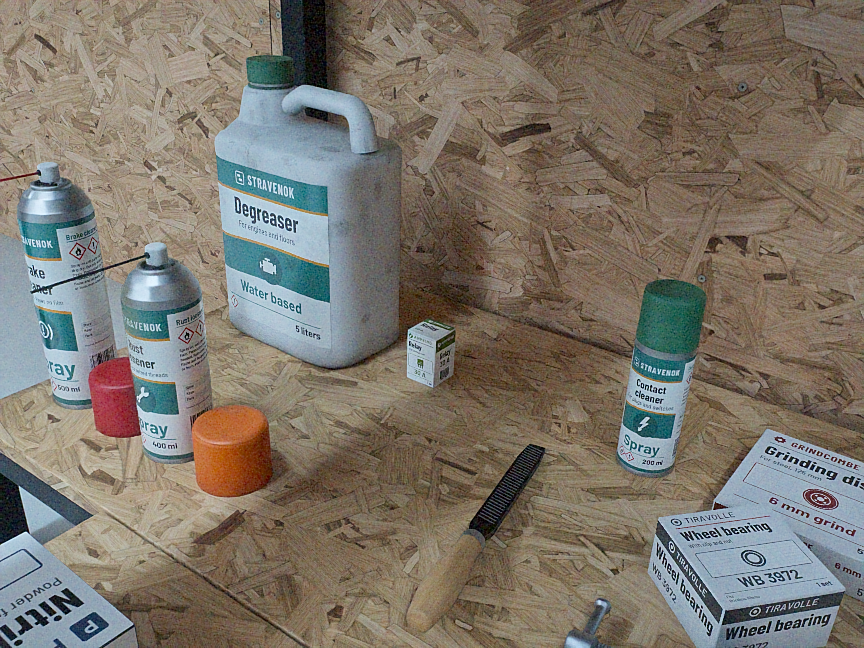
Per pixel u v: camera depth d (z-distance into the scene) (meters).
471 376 0.854
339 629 0.543
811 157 0.745
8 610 0.461
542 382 0.848
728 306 0.841
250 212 0.838
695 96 0.788
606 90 0.839
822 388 0.813
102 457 0.706
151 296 0.635
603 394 0.830
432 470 0.705
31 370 1.230
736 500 0.626
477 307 1.040
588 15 0.823
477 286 1.028
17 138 1.572
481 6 0.890
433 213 1.029
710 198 0.814
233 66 1.151
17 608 0.462
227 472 0.652
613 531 0.641
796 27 0.716
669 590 0.568
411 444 0.739
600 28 0.820
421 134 0.998
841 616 0.568
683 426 0.781
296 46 0.989
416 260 1.073
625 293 0.907
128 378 0.728
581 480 0.699
